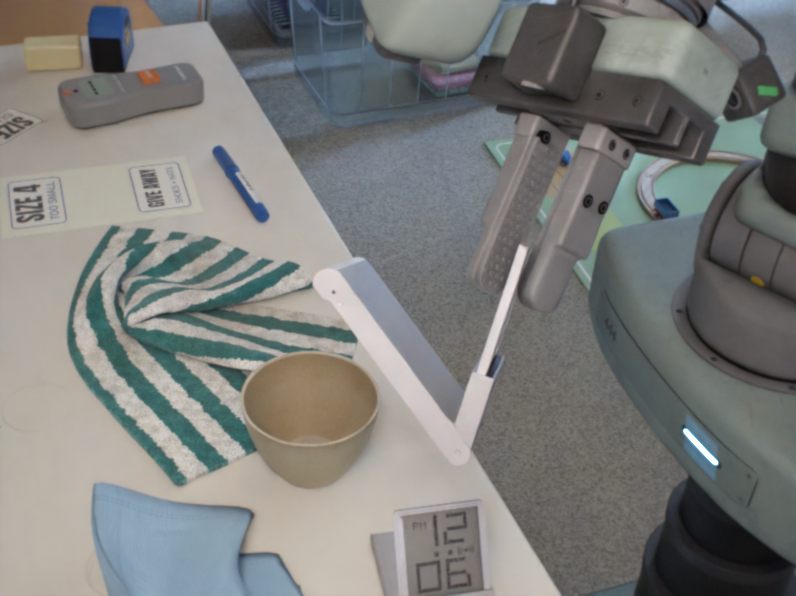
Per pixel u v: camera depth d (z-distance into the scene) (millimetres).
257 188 1154
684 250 1092
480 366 484
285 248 1073
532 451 2021
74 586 757
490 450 2019
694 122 479
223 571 712
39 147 1198
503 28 537
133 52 1383
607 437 2057
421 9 461
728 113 561
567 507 1920
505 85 525
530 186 524
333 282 486
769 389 937
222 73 1349
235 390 909
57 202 1115
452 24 466
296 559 783
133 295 968
